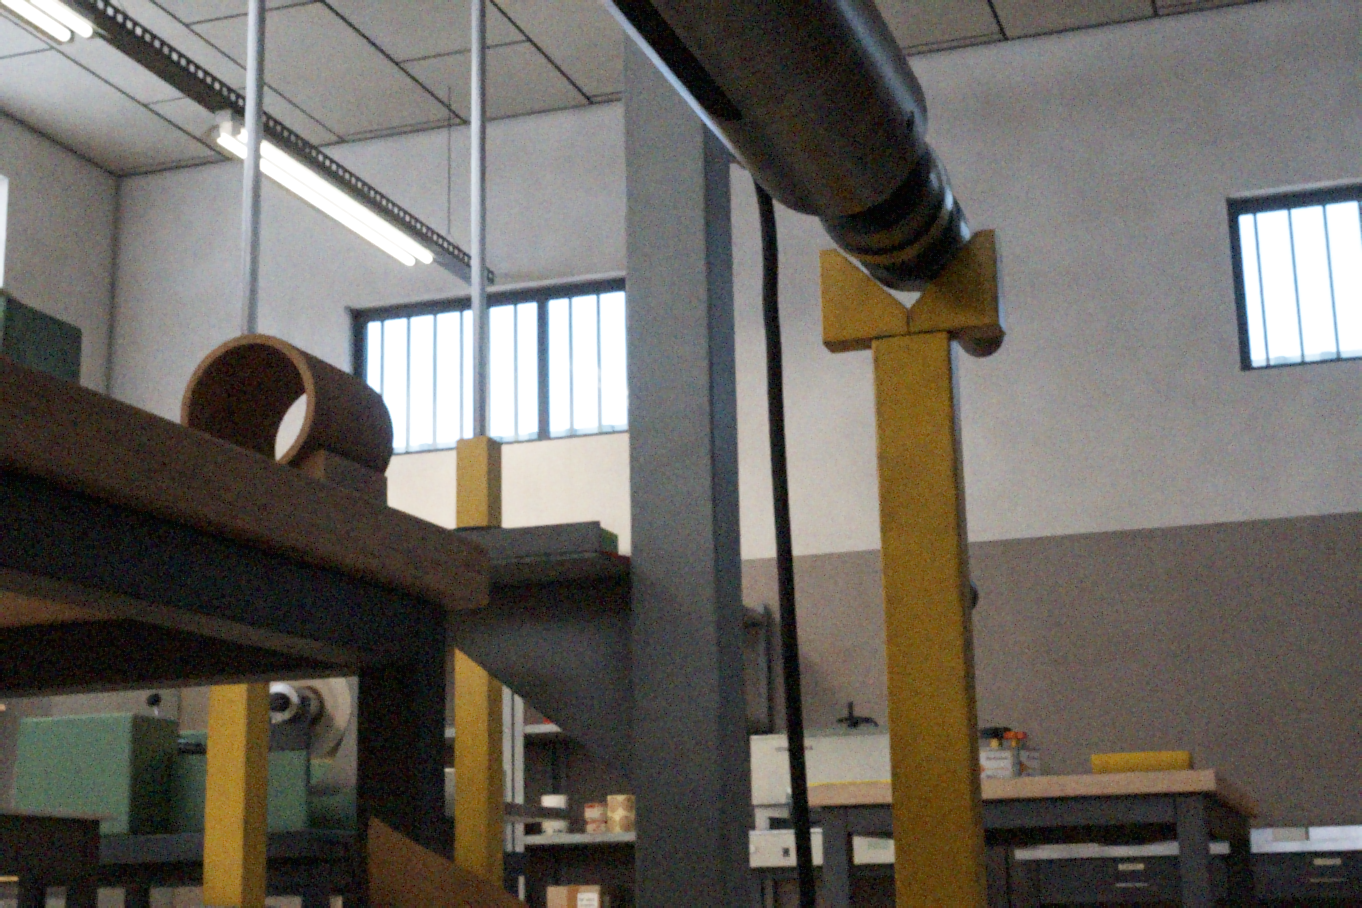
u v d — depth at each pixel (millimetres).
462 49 8126
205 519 930
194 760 3880
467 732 4285
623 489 8292
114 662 1229
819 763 7054
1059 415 7770
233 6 7692
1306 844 6544
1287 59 7768
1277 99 7748
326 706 3897
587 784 8081
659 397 1334
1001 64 8140
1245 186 7719
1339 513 7362
